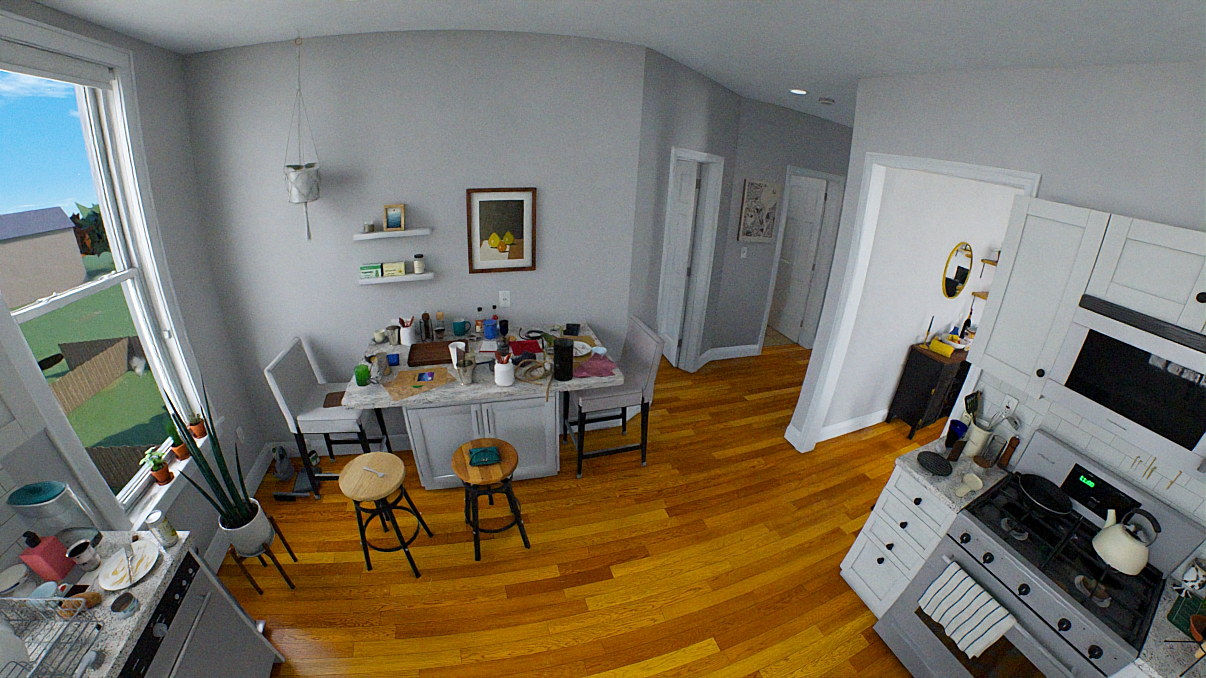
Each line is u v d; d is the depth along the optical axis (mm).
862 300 2660
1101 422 872
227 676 880
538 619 1721
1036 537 1011
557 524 2316
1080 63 927
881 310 2781
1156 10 524
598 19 1764
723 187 3582
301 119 1768
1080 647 706
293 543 1858
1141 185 846
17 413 548
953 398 3192
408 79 1887
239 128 1649
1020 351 1212
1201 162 658
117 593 651
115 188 1143
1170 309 690
